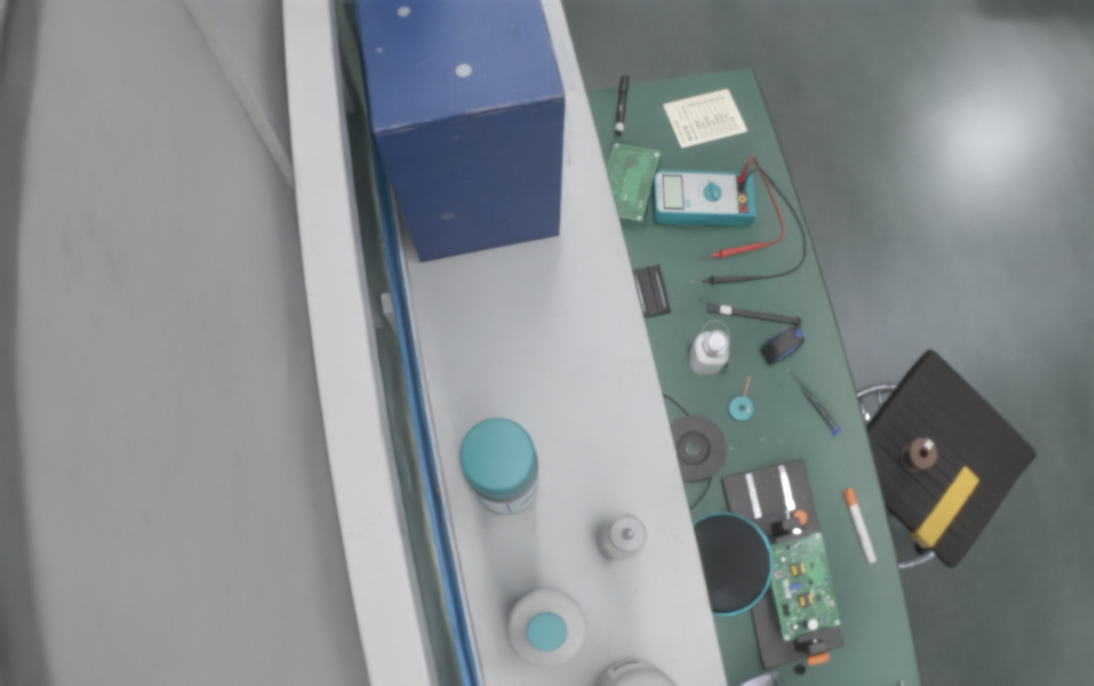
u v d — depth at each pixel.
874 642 1.380
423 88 0.692
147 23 0.413
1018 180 2.474
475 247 0.959
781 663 1.356
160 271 0.395
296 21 0.666
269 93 0.718
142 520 0.319
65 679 0.225
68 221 0.297
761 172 1.612
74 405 0.280
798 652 1.361
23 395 0.243
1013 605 2.111
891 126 2.515
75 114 0.313
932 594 2.126
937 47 2.609
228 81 0.579
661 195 1.552
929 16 2.645
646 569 0.878
